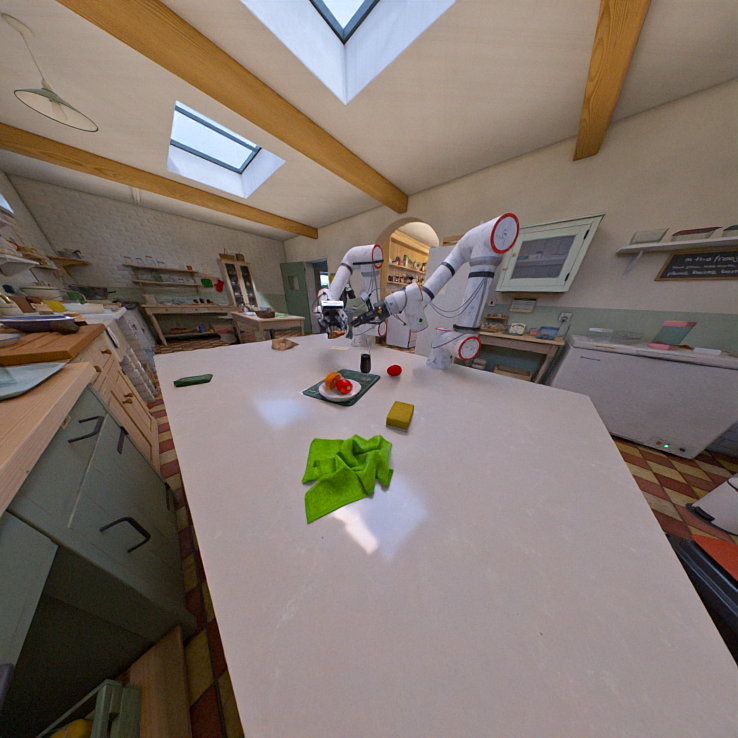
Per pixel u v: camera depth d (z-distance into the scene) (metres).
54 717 0.430
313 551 0.258
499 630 0.202
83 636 0.422
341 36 1.294
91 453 0.540
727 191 1.305
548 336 1.859
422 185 2.425
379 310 0.710
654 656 0.191
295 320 2.947
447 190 2.364
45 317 0.961
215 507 0.306
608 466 0.419
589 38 1.037
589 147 1.528
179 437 0.447
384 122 1.584
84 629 0.419
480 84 1.278
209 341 4.282
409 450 0.439
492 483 0.367
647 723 0.160
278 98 1.404
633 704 0.167
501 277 2.010
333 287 1.019
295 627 0.198
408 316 0.744
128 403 1.105
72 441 0.474
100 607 0.419
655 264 1.574
